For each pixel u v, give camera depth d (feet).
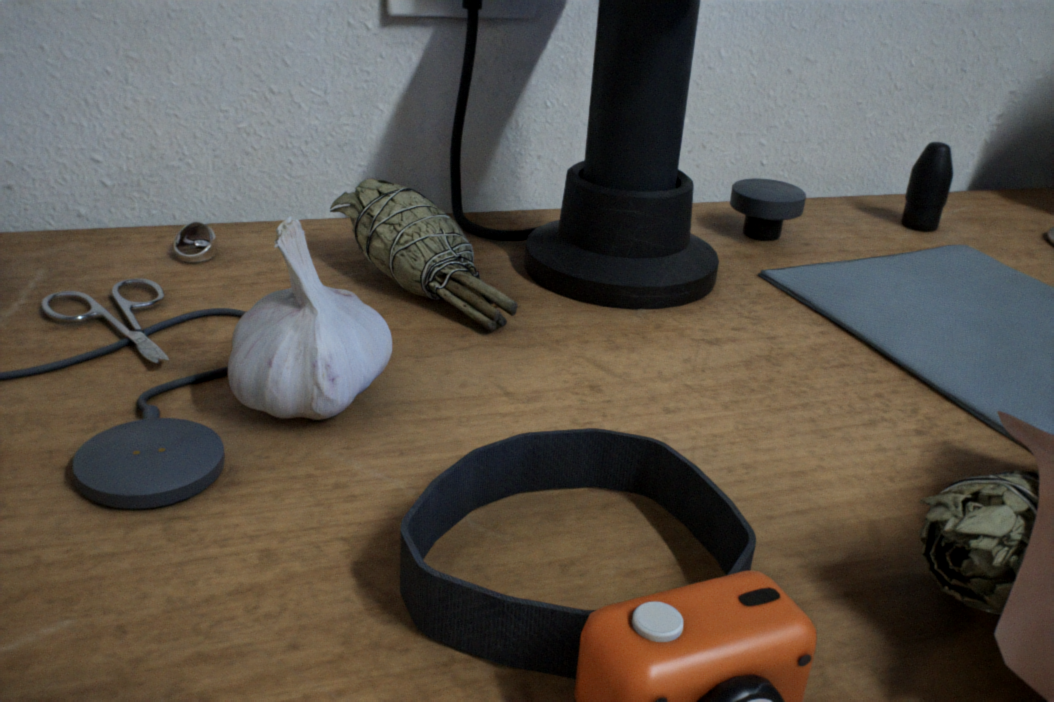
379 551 1.038
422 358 1.421
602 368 1.428
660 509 1.134
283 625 0.934
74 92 1.728
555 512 1.117
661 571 1.038
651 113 1.564
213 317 1.495
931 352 1.516
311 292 1.183
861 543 1.102
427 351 1.441
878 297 1.701
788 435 1.296
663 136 1.588
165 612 0.940
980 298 1.725
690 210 1.675
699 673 0.767
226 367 1.341
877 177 2.302
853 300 1.678
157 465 1.103
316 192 1.931
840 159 2.251
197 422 1.236
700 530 1.073
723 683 0.772
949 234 2.040
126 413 1.244
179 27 1.731
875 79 2.186
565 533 1.084
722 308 1.641
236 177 1.873
